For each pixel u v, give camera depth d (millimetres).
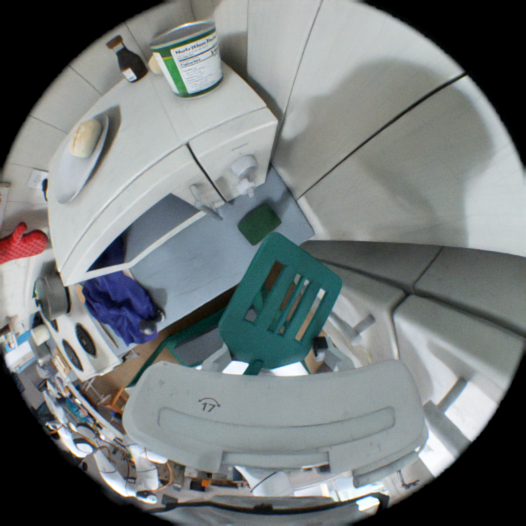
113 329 447
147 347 1410
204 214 406
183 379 92
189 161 165
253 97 155
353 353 575
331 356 122
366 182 172
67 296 448
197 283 450
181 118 153
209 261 445
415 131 70
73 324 437
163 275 441
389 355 238
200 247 439
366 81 70
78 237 159
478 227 54
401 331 172
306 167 284
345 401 71
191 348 1170
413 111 58
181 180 194
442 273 157
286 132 255
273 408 75
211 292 455
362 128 121
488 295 64
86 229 162
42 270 310
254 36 87
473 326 66
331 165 215
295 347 139
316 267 143
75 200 150
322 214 348
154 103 144
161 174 164
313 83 119
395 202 146
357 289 290
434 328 113
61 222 150
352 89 90
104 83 103
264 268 127
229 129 162
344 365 105
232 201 430
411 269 222
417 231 133
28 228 165
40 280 264
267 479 178
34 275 257
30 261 223
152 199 190
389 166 124
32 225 184
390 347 224
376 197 172
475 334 58
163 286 445
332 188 253
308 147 234
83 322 441
